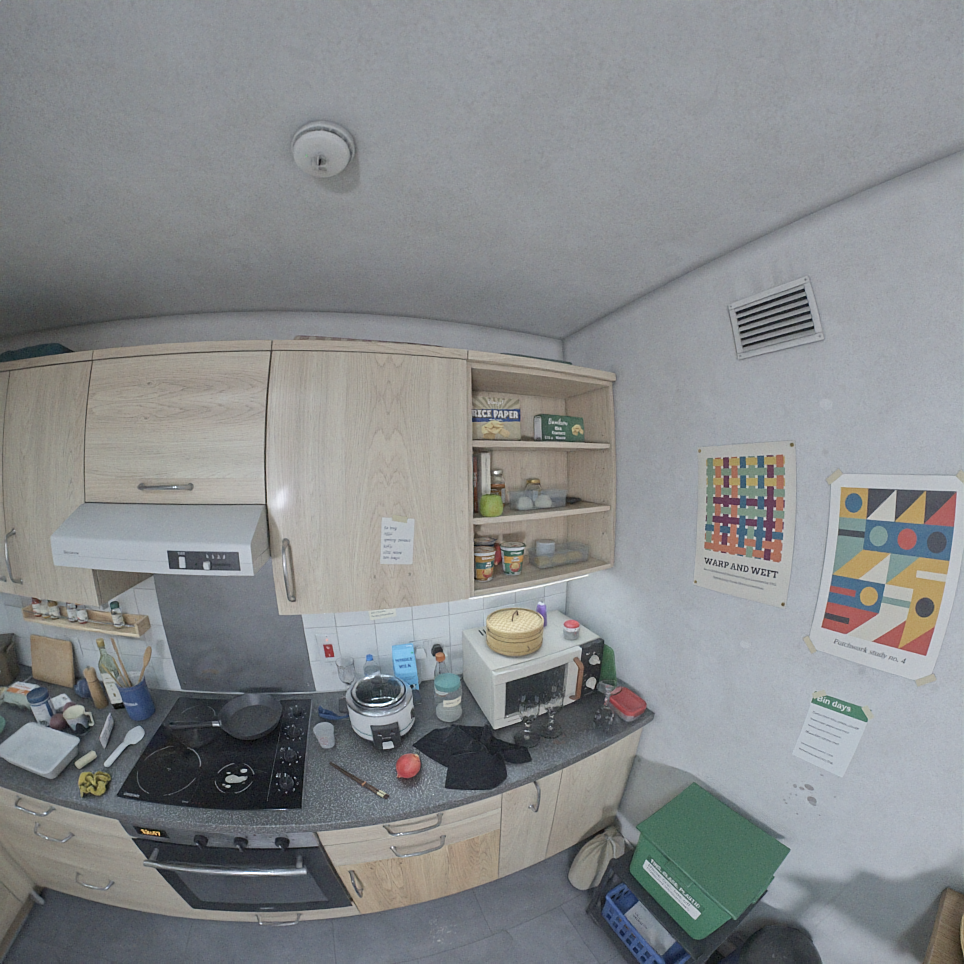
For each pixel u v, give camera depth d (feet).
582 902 1.850
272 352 2.422
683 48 0.616
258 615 3.169
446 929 1.589
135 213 1.250
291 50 0.658
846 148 0.698
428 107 1.134
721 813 1.506
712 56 0.602
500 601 4.307
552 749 2.538
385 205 1.923
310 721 2.778
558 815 2.506
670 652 2.813
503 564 3.617
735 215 1.650
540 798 2.403
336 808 1.715
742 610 2.139
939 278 0.629
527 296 3.447
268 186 1.501
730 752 1.850
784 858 0.807
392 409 2.808
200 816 1.205
